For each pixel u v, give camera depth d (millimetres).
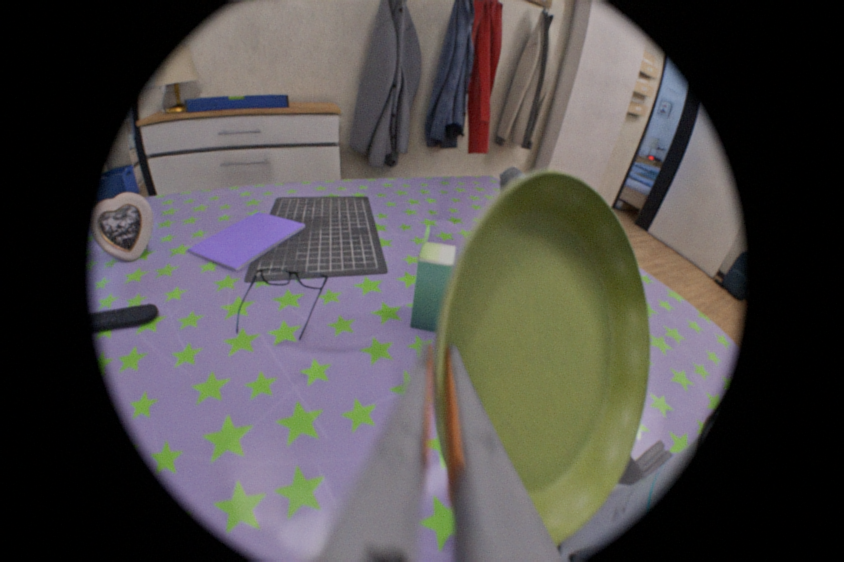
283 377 407
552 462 164
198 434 321
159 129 947
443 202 1013
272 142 1145
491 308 147
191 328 454
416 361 103
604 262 207
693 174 2460
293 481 299
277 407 369
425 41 1316
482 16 1287
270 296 541
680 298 675
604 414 198
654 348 522
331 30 1159
